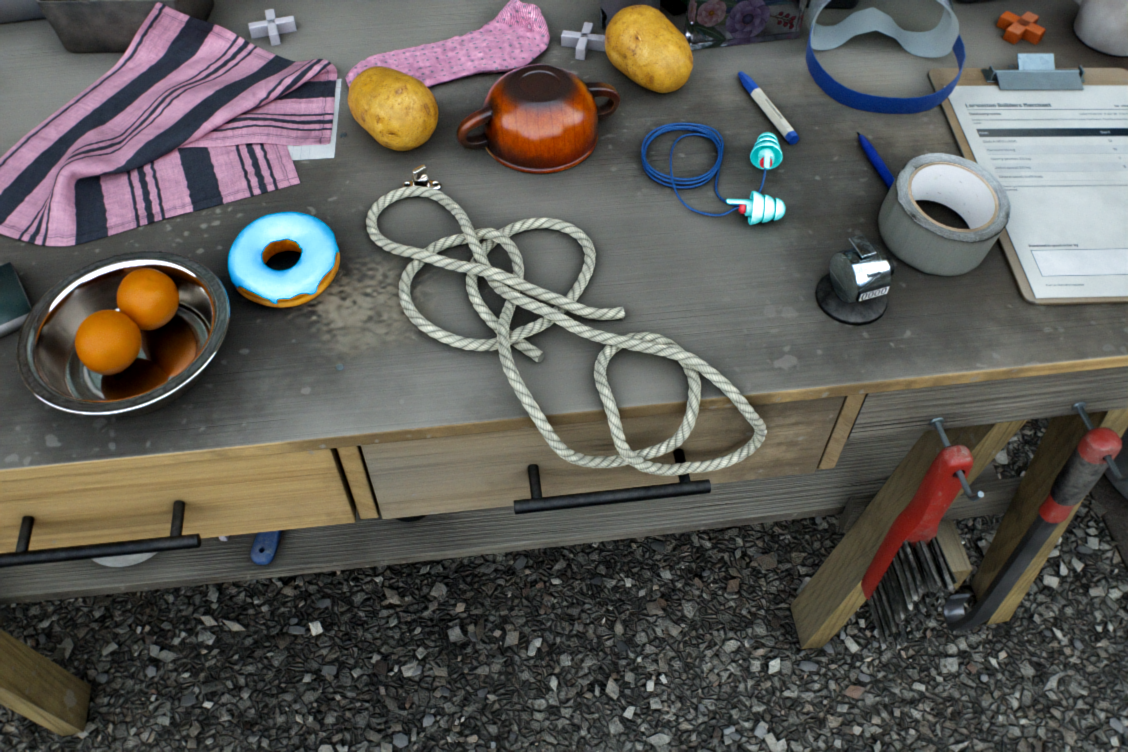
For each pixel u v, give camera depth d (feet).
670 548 5.221
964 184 2.904
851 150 3.187
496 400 2.583
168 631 4.903
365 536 4.299
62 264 2.868
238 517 2.821
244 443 2.499
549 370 2.643
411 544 4.278
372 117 3.012
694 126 3.216
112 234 2.938
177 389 2.424
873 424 2.879
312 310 2.765
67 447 2.486
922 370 2.649
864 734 4.625
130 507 2.707
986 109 3.296
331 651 4.874
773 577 5.123
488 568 5.119
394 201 3.013
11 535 2.748
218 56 3.468
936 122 3.277
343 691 4.753
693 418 2.563
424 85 3.051
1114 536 5.261
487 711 4.701
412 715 4.686
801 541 5.251
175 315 2.730
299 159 3.144
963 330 2.734
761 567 5.157
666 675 4.806
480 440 2.658
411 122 3.002
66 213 2.937
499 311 2.766
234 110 3.210
